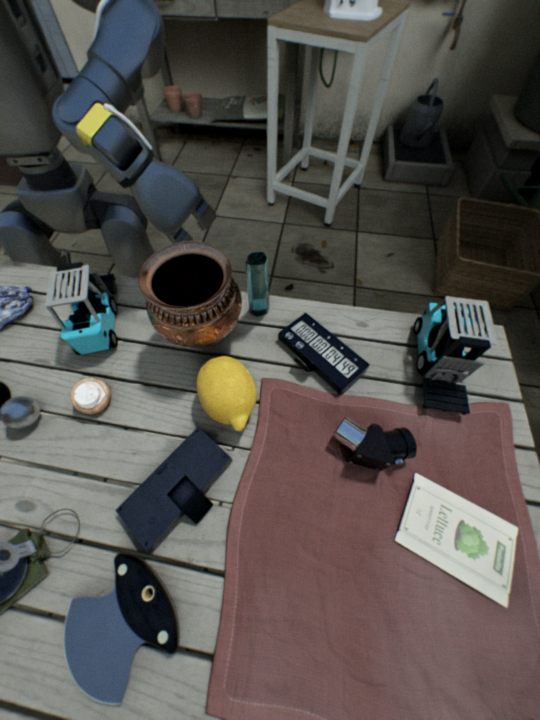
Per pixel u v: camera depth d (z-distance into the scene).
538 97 1.438
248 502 0.371
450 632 0.310
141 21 0.379
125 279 0.562
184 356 0.478
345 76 1.905
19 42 0.448
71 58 2.083
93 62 0.375
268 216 1.776
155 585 0.316
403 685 0.290
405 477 0.383
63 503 0.376
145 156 0.403
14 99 0.484
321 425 0.419
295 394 0.442
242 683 0.293
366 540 0.348
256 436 0.411
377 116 1.573
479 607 0.320
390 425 0.418
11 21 0.432
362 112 2.044
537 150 1.508
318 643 0.307
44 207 0.644
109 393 0.430
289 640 0.309
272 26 1.177
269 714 0.283
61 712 0.286
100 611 0.313
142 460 0.400
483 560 0.335
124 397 0.445
